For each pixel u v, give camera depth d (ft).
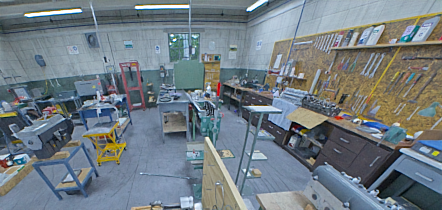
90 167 8.101
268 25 12.609
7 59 14.361
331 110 6.720
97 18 14.348
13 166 8.912
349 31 6.573
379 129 5.567
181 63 12.833
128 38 15.807
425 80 4.762
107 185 7.968
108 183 8.093
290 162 9.440
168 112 15.595
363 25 6.218
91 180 8.245
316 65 8.875
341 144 6.569
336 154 6.866
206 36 16.401
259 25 13.835
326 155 7.393
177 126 11.928
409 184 5.428
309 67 9.380
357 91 6.958
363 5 6.119
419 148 4.008
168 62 17.827
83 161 10.029
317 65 8.810
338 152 6.757
